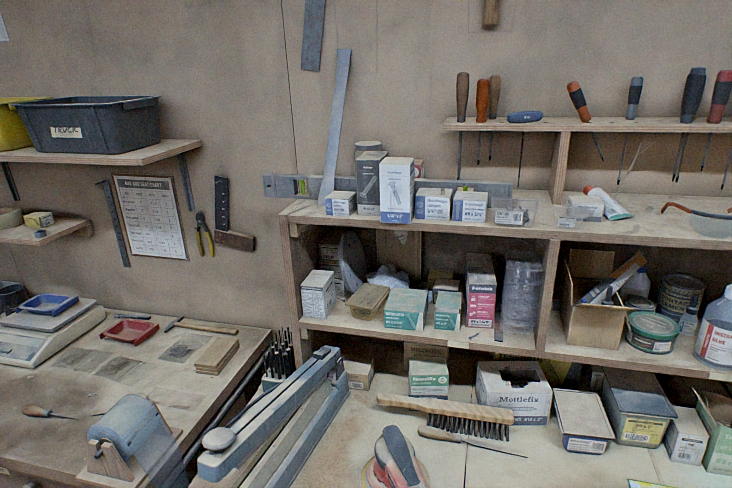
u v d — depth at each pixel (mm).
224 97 1300
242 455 849
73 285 1757
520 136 1136
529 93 1094
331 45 1170
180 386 1321
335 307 1228
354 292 1232
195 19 1236
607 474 1004
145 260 1613
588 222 948
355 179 1111
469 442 1085
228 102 1303
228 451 818
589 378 1255
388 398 1147
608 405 1121
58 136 1210
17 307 1541
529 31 1045
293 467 1010
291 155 1315
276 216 1406
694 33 969
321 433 1125
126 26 1295
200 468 795
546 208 1037
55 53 1388
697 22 960
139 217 1541
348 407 1220
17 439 1157
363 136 1239
